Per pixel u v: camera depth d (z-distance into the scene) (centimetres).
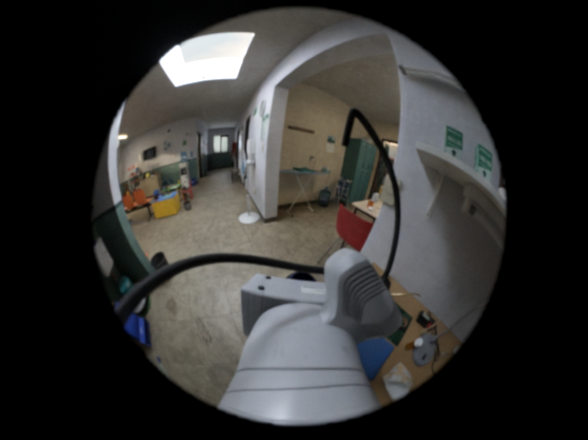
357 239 103.4
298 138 211.2
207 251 136.9
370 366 12.6
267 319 6.0
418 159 29.1
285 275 130.6
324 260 156.7
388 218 46.1
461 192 15.7
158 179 246.2
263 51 53.3
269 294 8.8
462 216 16.2
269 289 9.7
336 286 5.5
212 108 229.0
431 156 15.4
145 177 207.5
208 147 571.6
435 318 17.8
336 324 5.2
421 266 32.5
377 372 9.6
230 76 101.2
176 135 240.2
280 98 123.1
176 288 76.5
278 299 8.6
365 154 266.6
